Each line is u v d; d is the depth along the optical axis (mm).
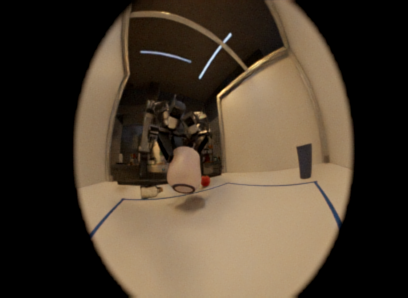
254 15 524
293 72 309
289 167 422
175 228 116
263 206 156
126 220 76
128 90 1584
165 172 1815
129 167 1255
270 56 419
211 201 243
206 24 887
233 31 1033
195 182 199
